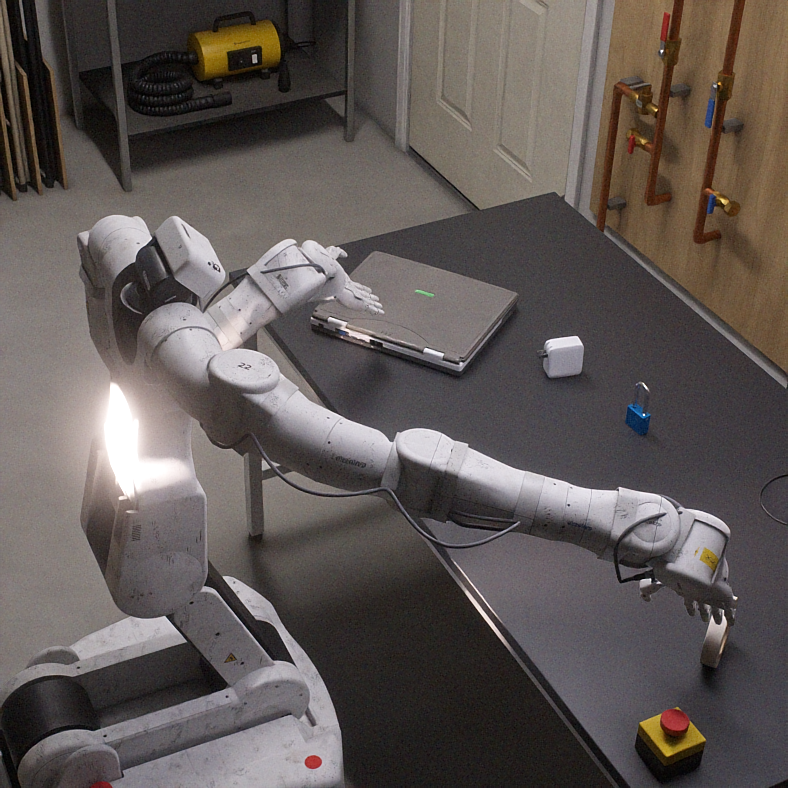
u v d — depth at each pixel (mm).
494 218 3290
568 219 3294
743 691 2224
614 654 2277
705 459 2650
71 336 4170
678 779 2093
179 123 4765
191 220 4678
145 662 2666
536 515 1931
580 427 2713
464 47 4521
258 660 2589
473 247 3193
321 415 1964
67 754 2470
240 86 4984
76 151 5012
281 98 4921
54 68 5103
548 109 4188
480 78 4484
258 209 4741
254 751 2572
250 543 3525
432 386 2800
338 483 1958
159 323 2049
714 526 1934
